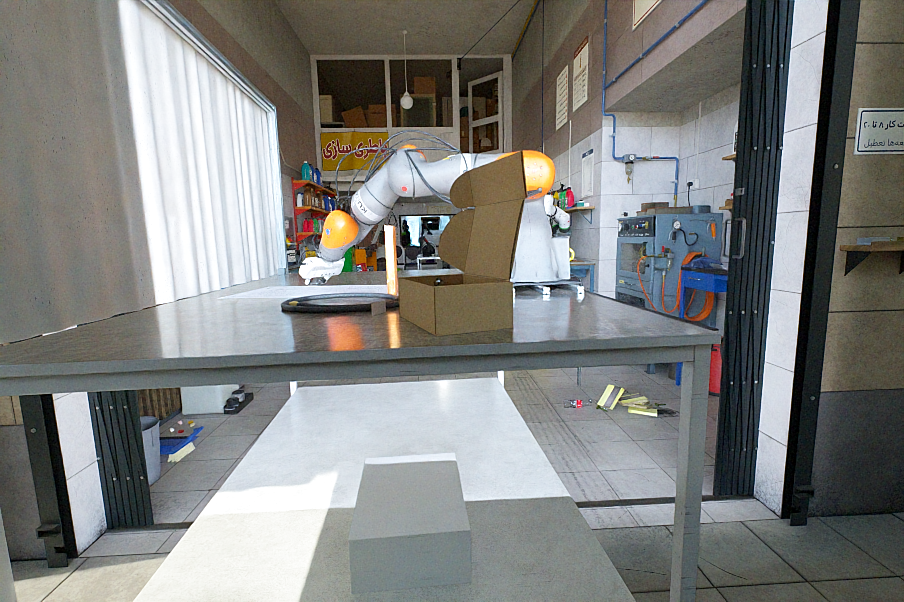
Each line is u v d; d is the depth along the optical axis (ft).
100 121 3.632
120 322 3.380
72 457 5.081
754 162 5.336
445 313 2.652
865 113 4.834
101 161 3.639
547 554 3.941
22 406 4.670
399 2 19.619
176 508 6.016
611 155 12.669
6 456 4.897
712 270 8.986
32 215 2.912
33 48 2.998
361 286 5.653
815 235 5.006
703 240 10.934
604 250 13.058
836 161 4.750
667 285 11.052
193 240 5.051
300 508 4.703
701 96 11.242
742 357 5.672
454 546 3.570
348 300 4.349
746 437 5.858
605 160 12.680
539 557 3.906
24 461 4.915
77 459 5.151
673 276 11.027
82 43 3.465
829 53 4.723
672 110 12.455
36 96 3.009
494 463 5.553
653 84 10.264
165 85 4.590
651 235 10.934
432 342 2.496
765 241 5.485
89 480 5.319
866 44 4.744
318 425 6.821
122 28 3.970
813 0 4.853
